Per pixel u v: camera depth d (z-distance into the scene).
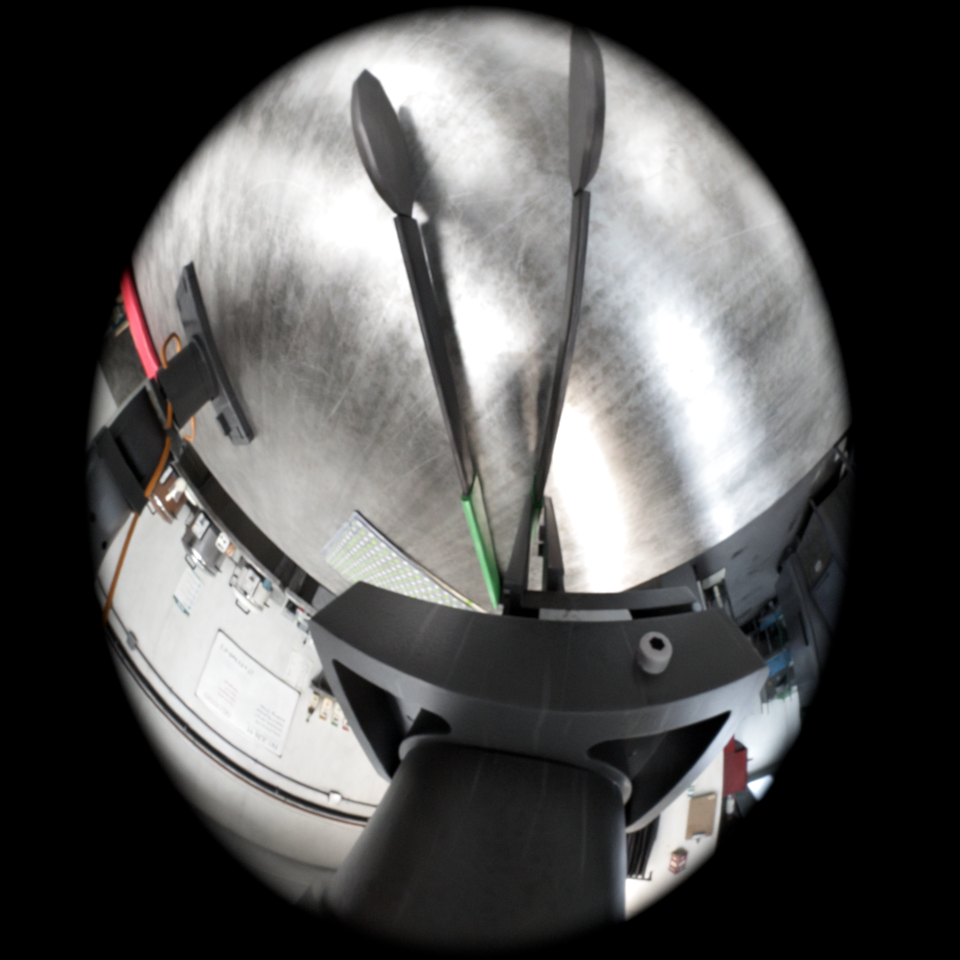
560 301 0.072
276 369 0.118
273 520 0.324
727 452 0.077
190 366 0.088
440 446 0.130
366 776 1.242
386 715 0.053
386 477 0.159
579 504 0.131
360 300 0.086
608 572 0.169
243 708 0.827
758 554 1.028
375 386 0.114
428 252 0.070
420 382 0.108
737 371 0.053
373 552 0.237
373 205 0.058
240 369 0.123
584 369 0.085
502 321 0.082
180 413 0.088
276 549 1.632
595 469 0.114
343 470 0.167
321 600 1.251
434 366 0.082
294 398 0.131
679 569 1.293
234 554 0.951
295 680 1.295
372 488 0.171
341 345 0.102
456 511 0.163
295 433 0.155
